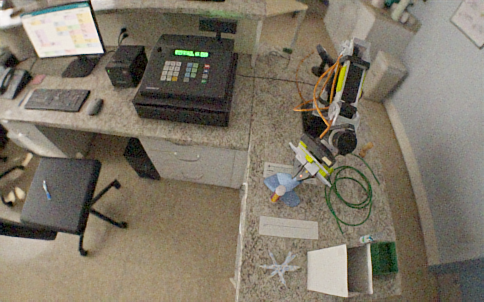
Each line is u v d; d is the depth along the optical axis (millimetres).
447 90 1333
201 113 792
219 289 1162
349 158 858
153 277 1152
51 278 1011
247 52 1180
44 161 999
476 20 943
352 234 682
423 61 1607
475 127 1059
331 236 675
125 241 1246
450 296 1015
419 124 1677
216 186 1531
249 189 745
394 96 2079
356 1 2009
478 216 948
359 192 775
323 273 508
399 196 1613
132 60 871
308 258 624
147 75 791
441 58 1376
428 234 1368
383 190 789
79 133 1428
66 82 953
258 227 676
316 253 578
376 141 1923
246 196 731
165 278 1159
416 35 1670
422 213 1490
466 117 1143
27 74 908
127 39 1119
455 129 1250
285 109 968
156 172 1401
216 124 843
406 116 1871
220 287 1169
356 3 2012
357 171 820
